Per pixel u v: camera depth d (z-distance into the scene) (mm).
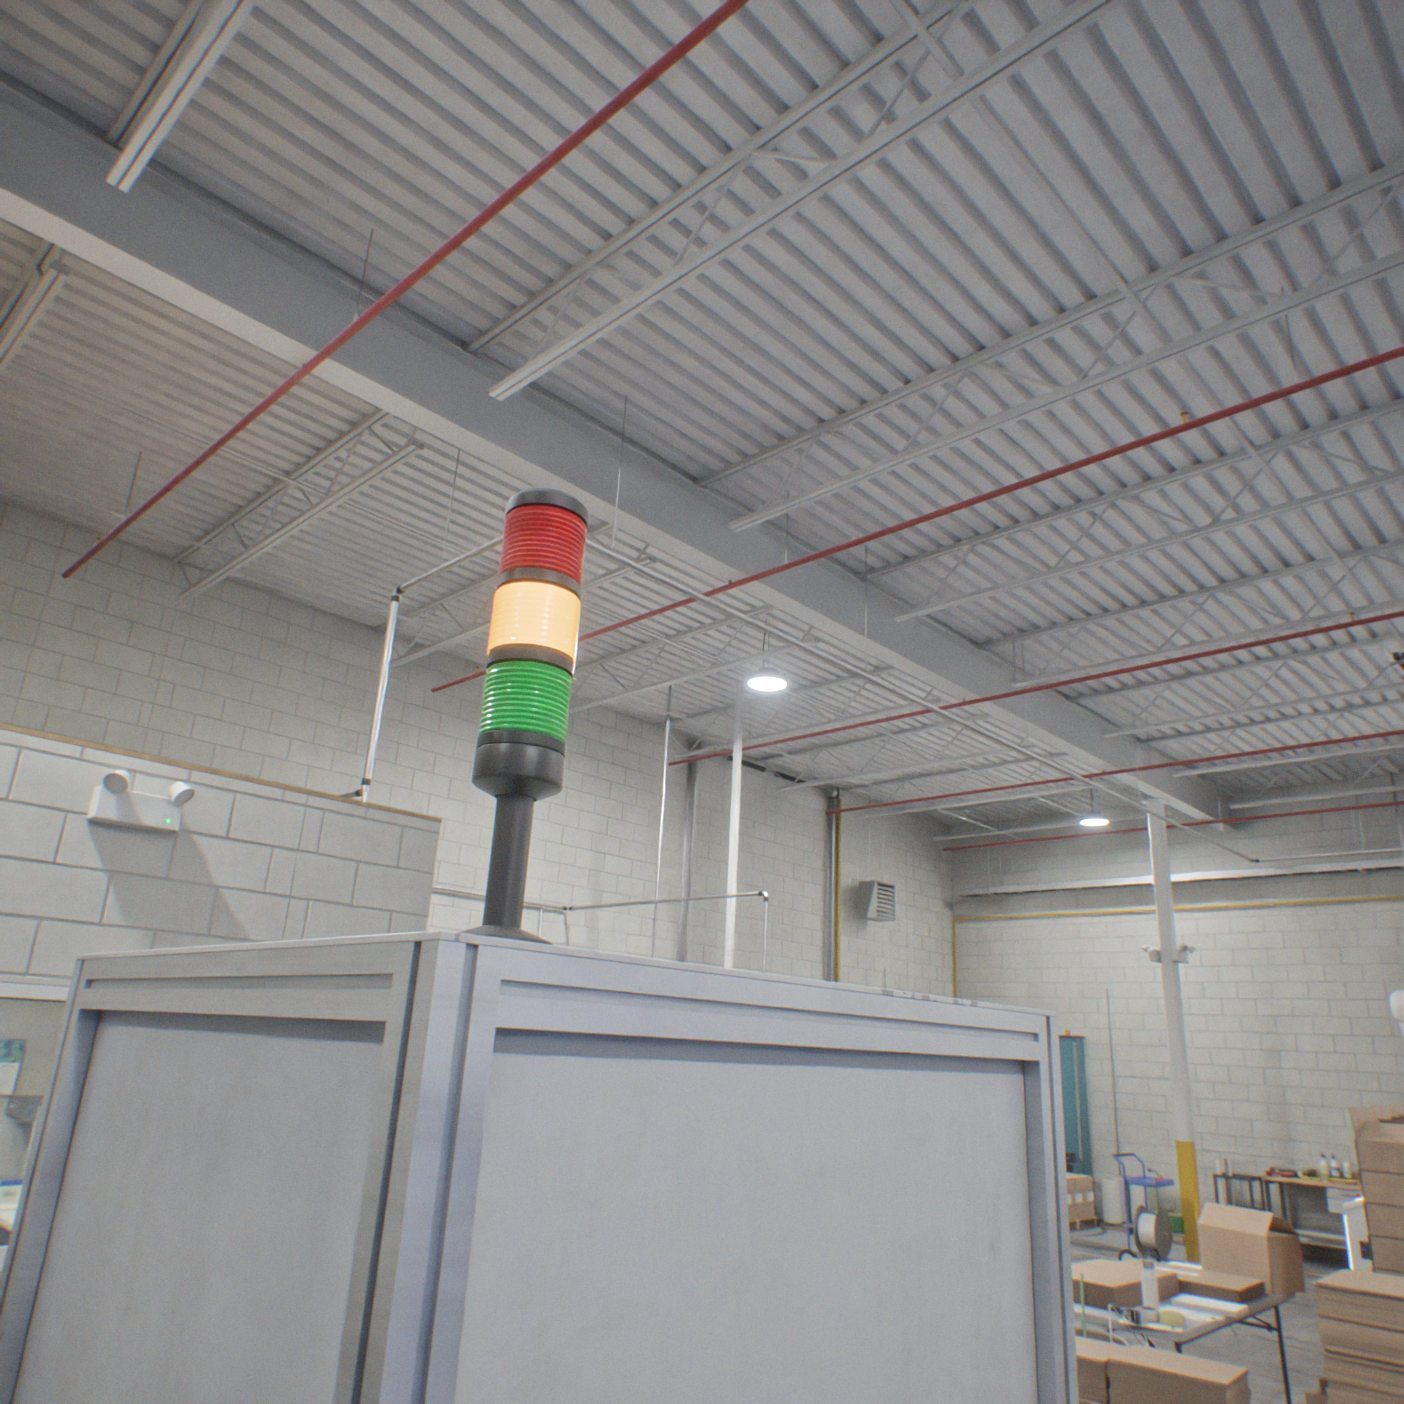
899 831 15593
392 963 550
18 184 4220
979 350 5547
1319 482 6570
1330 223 4584
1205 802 13212
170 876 4200
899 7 3305
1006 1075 929
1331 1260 11689
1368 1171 5274
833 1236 723
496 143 4404
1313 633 7358
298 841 4610
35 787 3914
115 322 5671
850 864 14542
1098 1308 5336
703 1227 638
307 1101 606
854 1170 752
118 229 4483
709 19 3209
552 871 10761
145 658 8245
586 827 11202
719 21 3201
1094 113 4161
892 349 5551
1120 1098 13800
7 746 3877
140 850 4137
